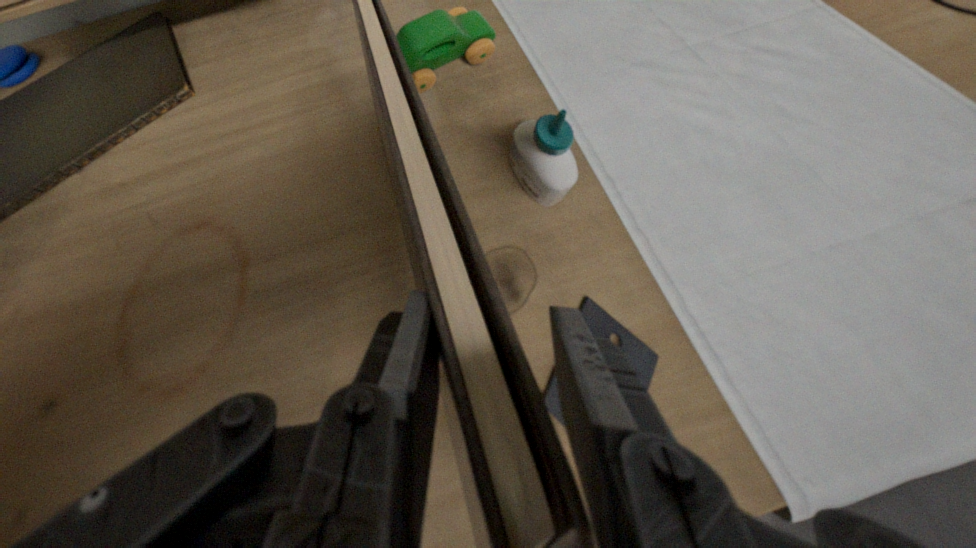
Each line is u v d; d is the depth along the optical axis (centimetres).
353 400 5.6
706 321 22.8
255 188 33.7
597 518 5.6
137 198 35.2
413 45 34.0
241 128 38.2
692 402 20.9
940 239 23.3
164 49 45.7
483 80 36.7
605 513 5.2
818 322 22.0
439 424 22.1
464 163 31.8
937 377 19.8
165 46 46.0
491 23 41.2
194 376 25.7
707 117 30.5
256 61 43.9
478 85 36.4
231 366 25.7
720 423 20.2
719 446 19.7
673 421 20.6
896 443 18.7
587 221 27.4
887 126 27.8
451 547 19.2
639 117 31.6
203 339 27.0
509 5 42.3
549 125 22.8
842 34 33.0
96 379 26.6
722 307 23.1
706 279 24.1
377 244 29.0
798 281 23.3
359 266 28.2
